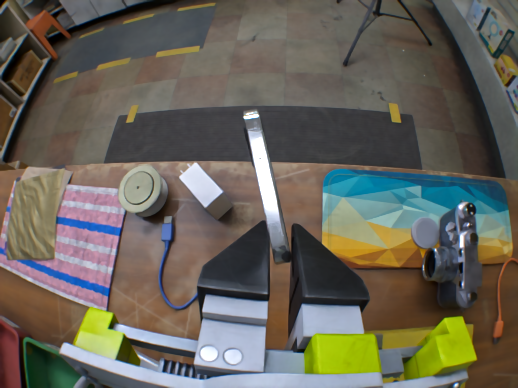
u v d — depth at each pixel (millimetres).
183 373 100
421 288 338
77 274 390
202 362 82
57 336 365
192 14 1713
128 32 1756
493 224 344
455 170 1171
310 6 1620
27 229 424
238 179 413
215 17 1669
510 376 263
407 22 1515
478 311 313
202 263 381
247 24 1603
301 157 1264
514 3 829
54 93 1674
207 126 1369
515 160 936
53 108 1616
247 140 138
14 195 455
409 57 1406
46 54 1700
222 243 387
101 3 1674
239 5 1692
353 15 1559
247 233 139
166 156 1342
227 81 1452
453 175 379
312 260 122
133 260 393
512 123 928
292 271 134
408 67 1381
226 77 1463
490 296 316
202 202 344
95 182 442
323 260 122
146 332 102
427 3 1594
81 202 429
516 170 933
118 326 101
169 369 100
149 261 390
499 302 306
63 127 1530
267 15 1618
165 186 409
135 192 386
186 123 1390
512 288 311
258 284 102
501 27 850
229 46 1546
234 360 85
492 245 335
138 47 1663
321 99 1355
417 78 1352
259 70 1454
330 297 100
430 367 85
